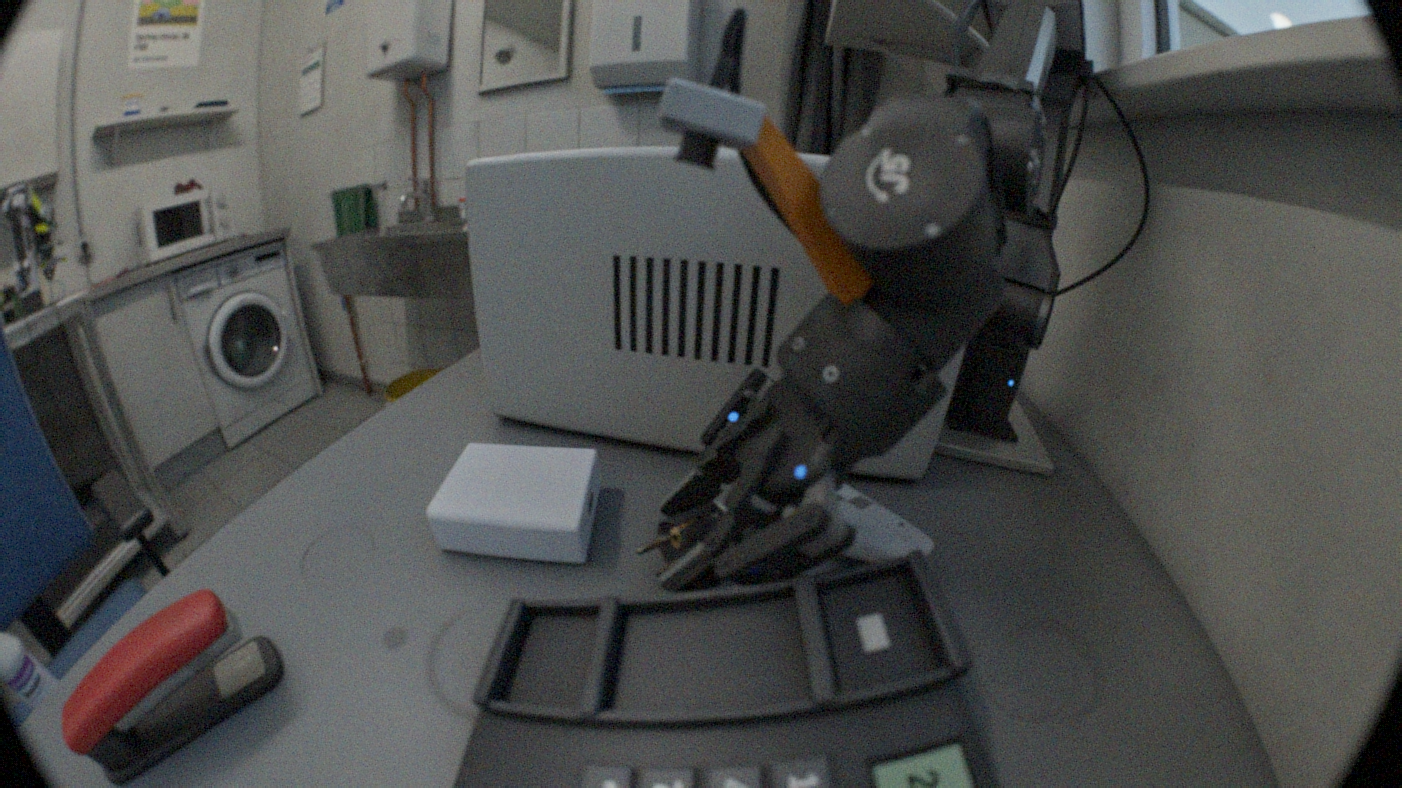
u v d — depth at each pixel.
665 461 0.346
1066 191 0.391
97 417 0.572
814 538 0.154
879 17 0.570
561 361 0.335
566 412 0.354
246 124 1.318
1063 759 0.108
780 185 0.150
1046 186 0.288
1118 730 0.108
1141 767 0.083
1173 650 0.134
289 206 1.557
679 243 0.278
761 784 0.095
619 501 0.299
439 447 0.338
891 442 0.178
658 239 0.280
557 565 0.240
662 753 0.113
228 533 0.196
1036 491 0.304
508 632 0.160
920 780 0.083
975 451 0.345
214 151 1.183
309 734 0.107
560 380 0.342
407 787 0.105
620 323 0.310
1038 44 0.172
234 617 0.118
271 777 0.079
